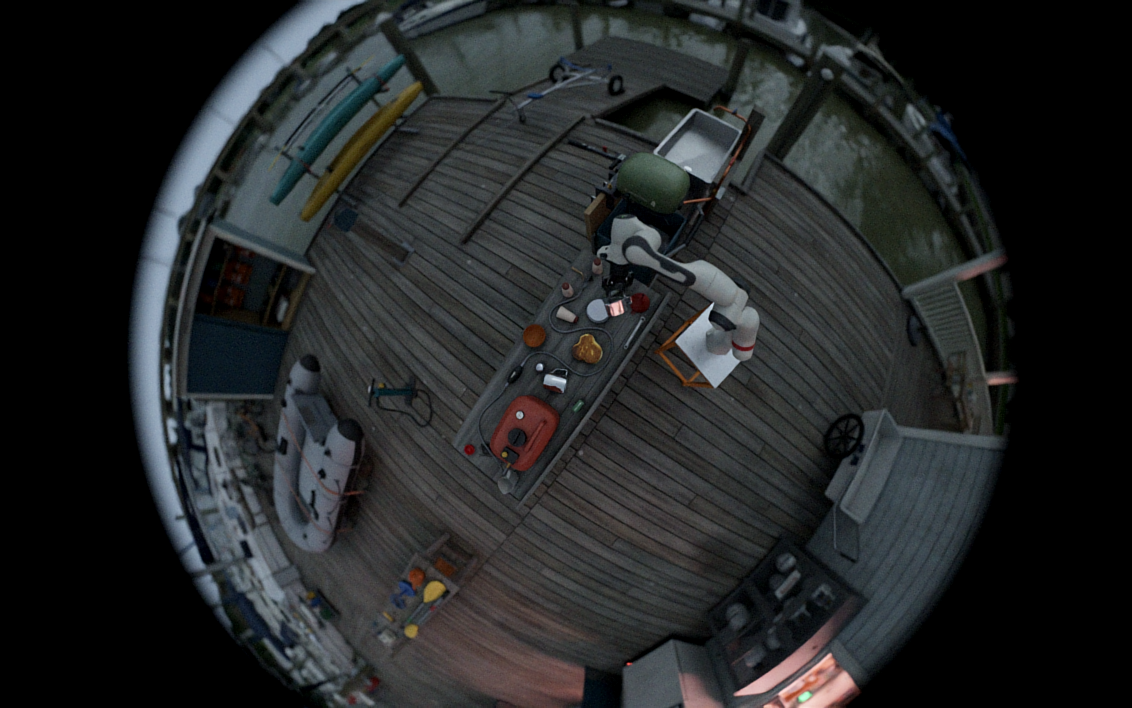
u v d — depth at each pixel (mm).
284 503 1731
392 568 2192
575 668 1786
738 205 2159
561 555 2027
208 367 1262
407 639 1425
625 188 1123
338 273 2691
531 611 1972
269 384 2605
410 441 2301
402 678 1896
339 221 1533
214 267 1117
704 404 2036
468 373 2290
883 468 1220
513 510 2122
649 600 1862
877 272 1847
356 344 2506
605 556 1983
